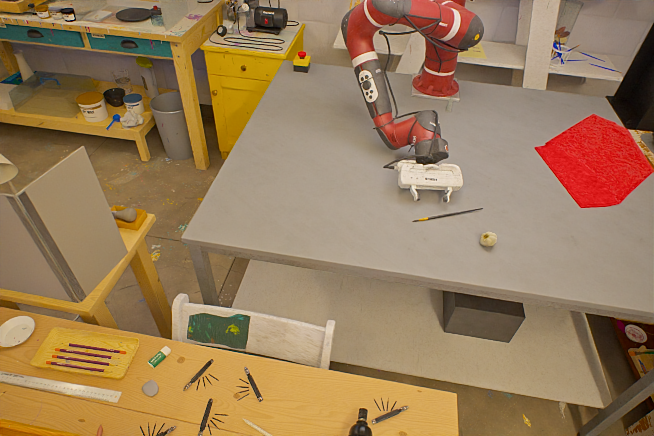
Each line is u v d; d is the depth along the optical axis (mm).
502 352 1690
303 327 1146
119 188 2653
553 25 2038
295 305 1811
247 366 1077
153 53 2307
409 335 1729
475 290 1165
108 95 2914
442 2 1601
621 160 1576
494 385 1590
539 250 1233
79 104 2673
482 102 1861
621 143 1661
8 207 939
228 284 2158
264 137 1595
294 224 1270
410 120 1418
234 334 1189
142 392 1019
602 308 1113
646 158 1601
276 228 1255
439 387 1813
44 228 1001
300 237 1232
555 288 1135
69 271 1112
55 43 2370
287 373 1069
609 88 2608
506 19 2449
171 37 2179
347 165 1491
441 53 1770
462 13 1475
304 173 1448
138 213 1437
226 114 2645
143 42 2273
